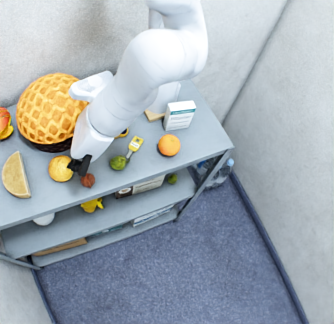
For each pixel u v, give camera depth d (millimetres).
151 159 738
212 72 1141
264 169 1418
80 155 465
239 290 1406
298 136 1107
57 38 647
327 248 1072
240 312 1336
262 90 1235
